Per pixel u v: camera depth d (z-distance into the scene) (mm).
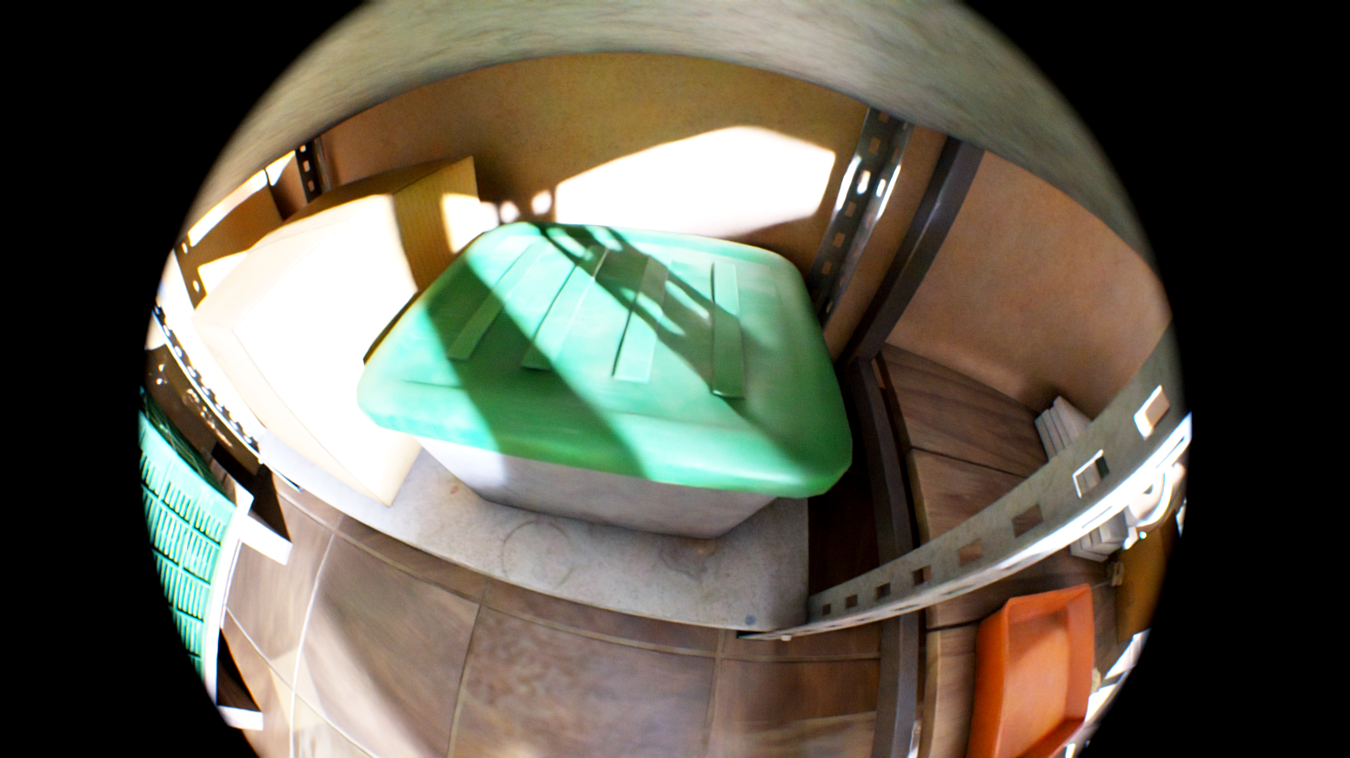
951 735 138
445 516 293
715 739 291
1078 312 246
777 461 161
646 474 164
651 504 240
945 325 377
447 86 207
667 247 279
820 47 73
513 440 154
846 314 413
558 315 207
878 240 319
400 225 206
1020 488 100
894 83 80
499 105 242
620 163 306
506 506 309
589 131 275
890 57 50
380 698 245
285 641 227
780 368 204
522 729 273
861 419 373
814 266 354
